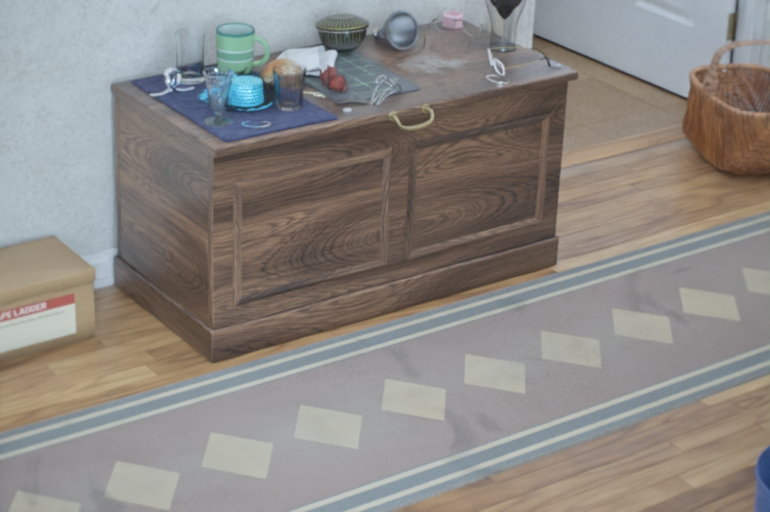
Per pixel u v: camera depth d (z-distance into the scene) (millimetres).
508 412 3958
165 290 4232
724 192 5112
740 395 4067
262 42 4239
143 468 3694
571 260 4670
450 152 4297
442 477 3711
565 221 4888
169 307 4216
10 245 4248
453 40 4577
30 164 4200
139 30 4238
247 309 4116
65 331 4141
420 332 4277
